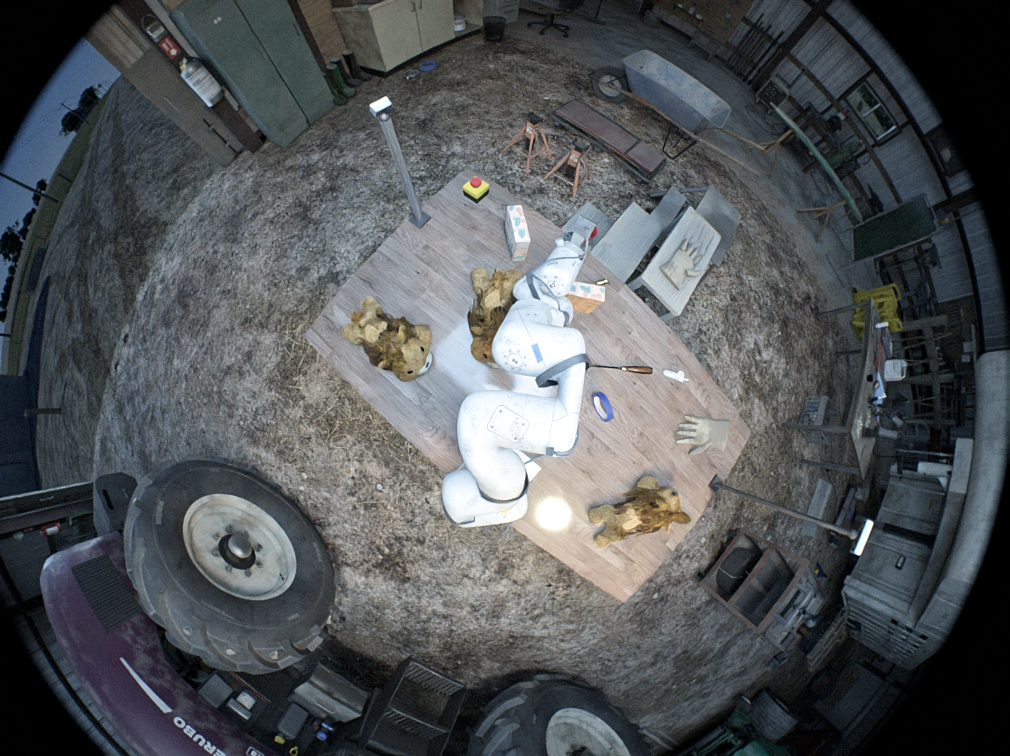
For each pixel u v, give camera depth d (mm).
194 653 450
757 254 1791
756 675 1608
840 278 1766
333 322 950
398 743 750
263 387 1734
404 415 940
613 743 953
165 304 1756
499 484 439
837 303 1790
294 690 820
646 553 924
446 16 1427
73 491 1187
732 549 1572
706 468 936
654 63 1305
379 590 1688
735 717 1241
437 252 959
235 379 1735
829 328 1778
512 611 1687
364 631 1671
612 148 1714
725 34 1329
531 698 1173
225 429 1721
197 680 753
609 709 1259
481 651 1671
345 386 1737
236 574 926
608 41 1899
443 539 1706
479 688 1652
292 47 965
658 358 950
